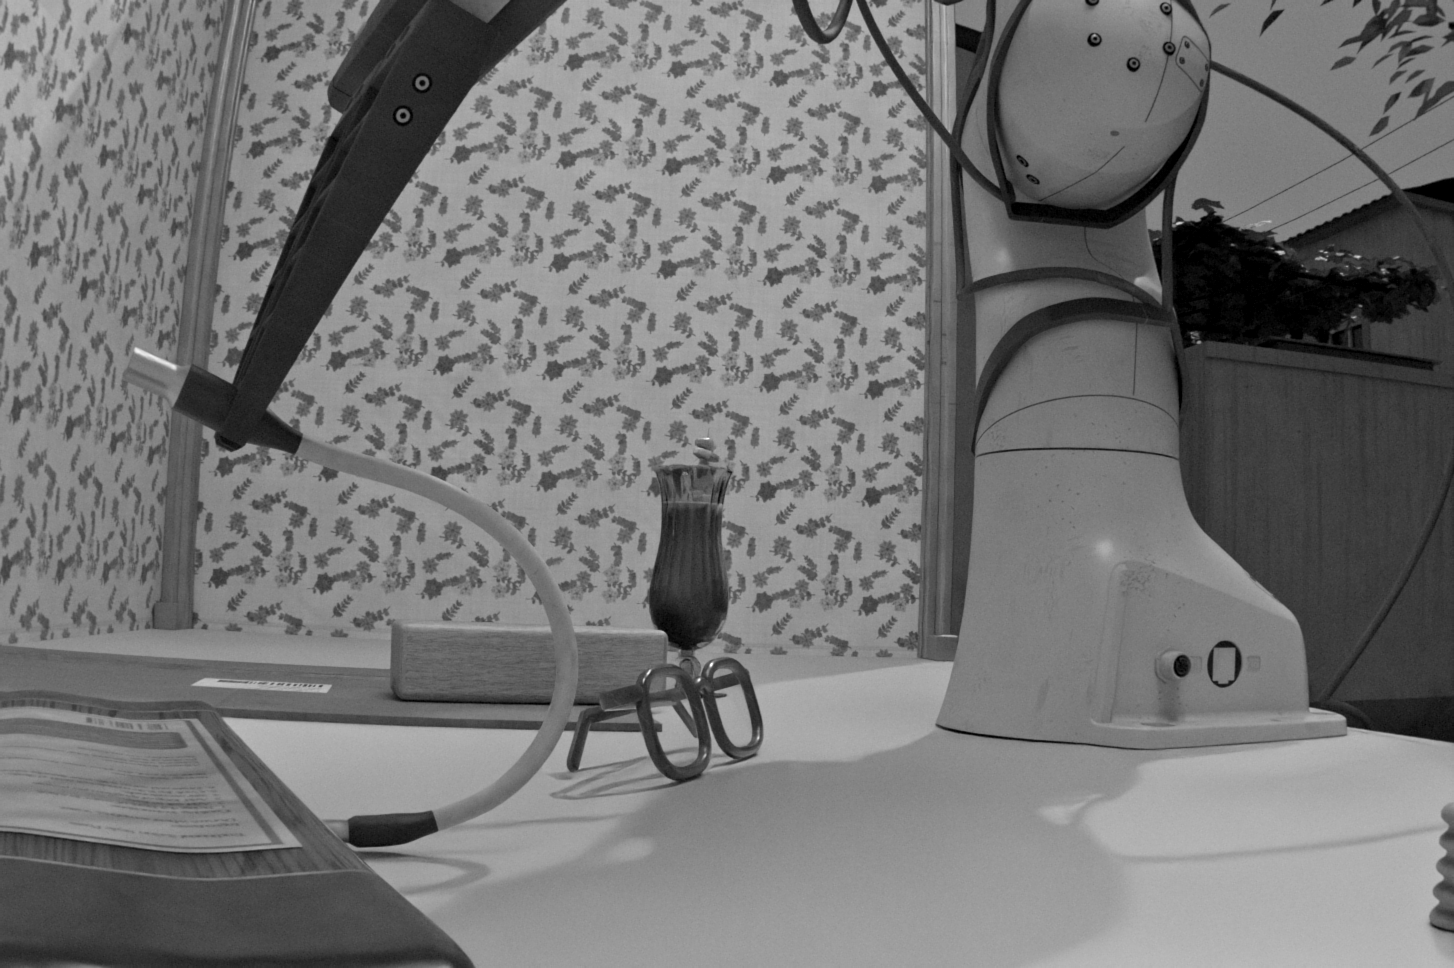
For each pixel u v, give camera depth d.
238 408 0.269
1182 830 0.351
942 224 1.400
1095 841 0.337
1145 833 0.348
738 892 0.273
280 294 0.279
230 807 0.232
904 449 1.401
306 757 0.436
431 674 0.626
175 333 1.248
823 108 1.411
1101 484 0.599
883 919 0.252
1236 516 4.641
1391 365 4.787
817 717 0.682
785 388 1.385
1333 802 0.391
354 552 1.306
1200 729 0.564
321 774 0.401
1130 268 0.659
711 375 1.374
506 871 0.282
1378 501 4.762
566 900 0.259
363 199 0.264
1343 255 5.115
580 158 1.366
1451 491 4.835
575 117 1.368
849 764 0.494
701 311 1.376
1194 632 0.594
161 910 0.154
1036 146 0.603
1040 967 0.216
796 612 1.372
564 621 0.307
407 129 0.262
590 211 1.364
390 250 1.329
